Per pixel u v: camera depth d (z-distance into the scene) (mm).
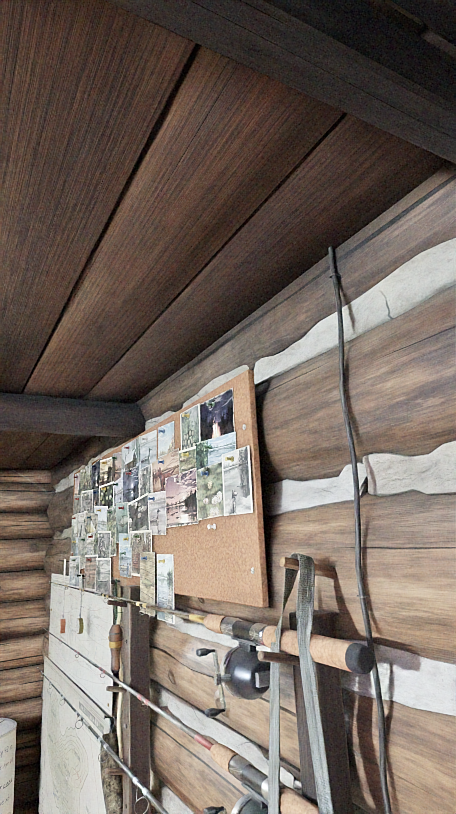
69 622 1792
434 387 523
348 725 592
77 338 932
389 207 602
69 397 1293
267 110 455
